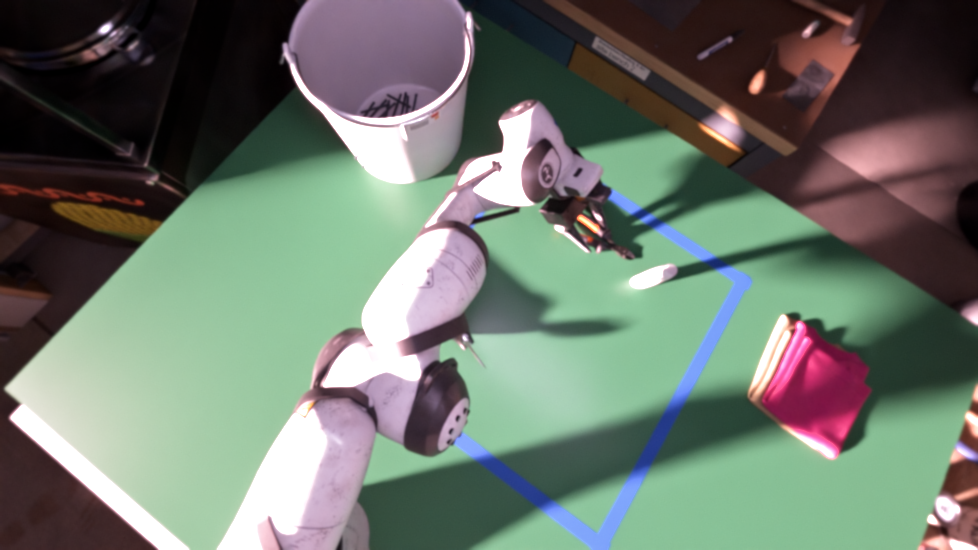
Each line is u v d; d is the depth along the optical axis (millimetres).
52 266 1625
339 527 417
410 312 456
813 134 1931
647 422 814
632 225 914
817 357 840
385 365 483
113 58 842
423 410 453
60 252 1639
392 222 890
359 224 886
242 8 1069
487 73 991
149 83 832
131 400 781
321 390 449
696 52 923
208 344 812
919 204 1868
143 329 813
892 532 786
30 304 1538
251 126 1158
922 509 798
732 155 1019
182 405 783
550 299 865
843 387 826
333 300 844
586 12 938
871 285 905
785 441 818
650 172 947
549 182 652
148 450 762
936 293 1767
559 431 803
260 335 821
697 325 866
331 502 401
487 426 799
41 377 783
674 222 920
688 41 929
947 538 1339
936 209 1865
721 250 909
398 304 457
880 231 1826
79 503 1433
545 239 896
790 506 789
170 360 802
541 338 845
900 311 894
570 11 962
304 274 854
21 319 1544
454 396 471
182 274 843
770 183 1858
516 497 771
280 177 903
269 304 836
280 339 821
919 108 1995
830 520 786
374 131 671
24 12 790
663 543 764
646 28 933
